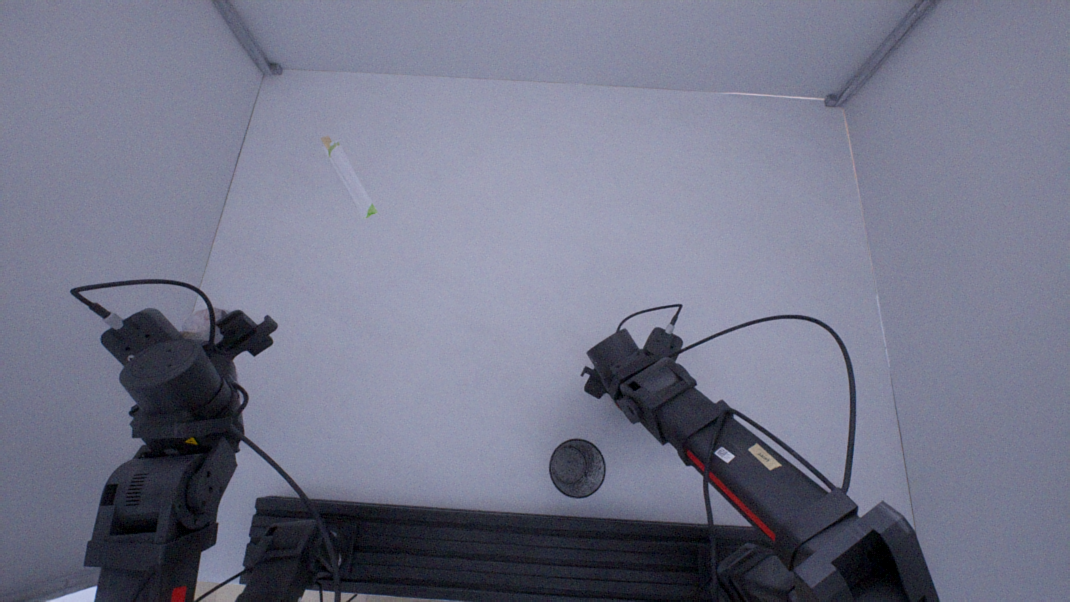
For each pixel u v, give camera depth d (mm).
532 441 775
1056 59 564
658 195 920
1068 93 549
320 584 654
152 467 370
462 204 909
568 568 682
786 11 807
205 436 405
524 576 678
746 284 865
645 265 874
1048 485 548
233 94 909
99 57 627
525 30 881
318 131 958
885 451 775
